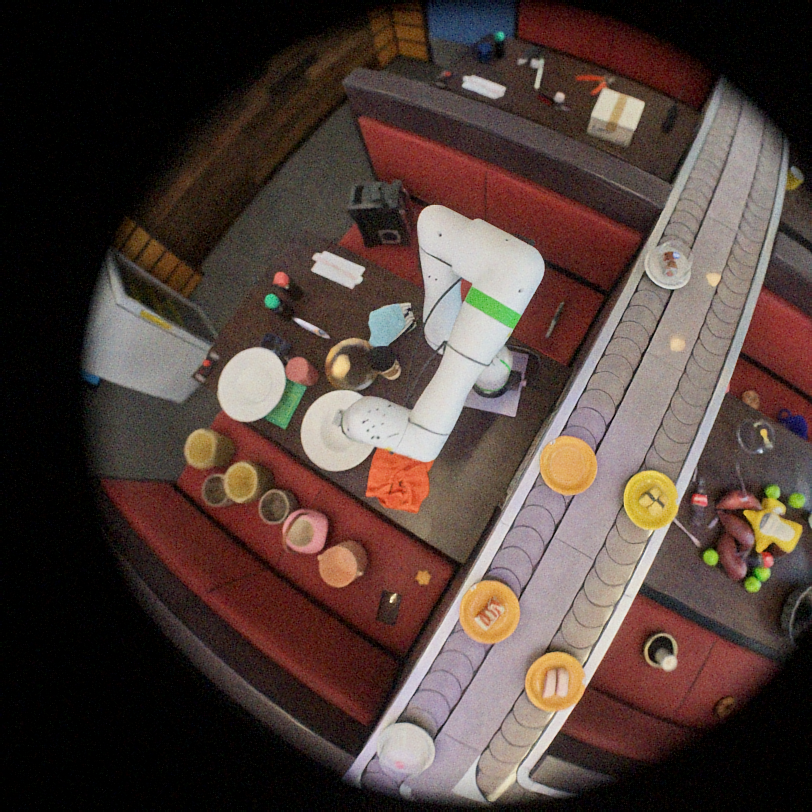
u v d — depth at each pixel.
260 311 1.384
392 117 1.330
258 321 1.375
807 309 1.141
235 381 1.269
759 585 1.077
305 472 1.528
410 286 1.394
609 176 1.111
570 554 0.876
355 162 2.458
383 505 1.192
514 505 0.905
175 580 0.970
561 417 0.953
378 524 1.473
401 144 1.409
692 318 1.012
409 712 0.798
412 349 1.336
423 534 1.189
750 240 1.078
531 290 0.709
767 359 1.449
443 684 0.814
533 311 1.668
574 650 0.827
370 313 1.351
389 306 1.342
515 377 1.221
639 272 1.047
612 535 0.888
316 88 2.300
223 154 1.995
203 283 2.261
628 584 0.858
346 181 2.418
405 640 1.367
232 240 2.333
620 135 1.504
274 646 0.968
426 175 1.515
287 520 1.345
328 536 1.457
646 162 1.526
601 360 0.991
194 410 2.061
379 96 1.254
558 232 1.417
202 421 2.044
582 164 1.123
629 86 1.654
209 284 2.257
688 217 1.097
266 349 1.279
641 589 1.806
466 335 0.717
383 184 1.512
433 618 1.340
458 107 1.192
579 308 1.667
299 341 1.351
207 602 0.981
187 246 2.126
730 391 1.568
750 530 1.095
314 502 1.492
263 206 2.391
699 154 1.162
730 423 1.255
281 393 1.237
